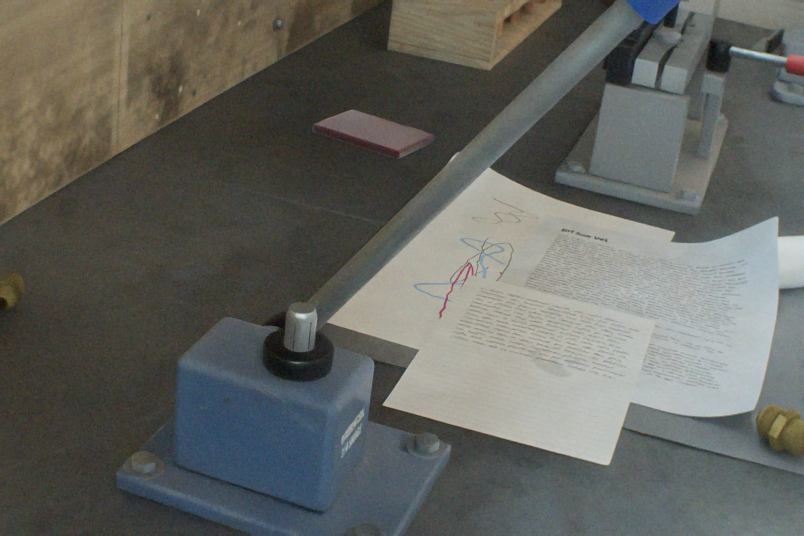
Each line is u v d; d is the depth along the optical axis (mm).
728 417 841
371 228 1057
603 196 1183
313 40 1532
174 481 692
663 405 845
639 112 1156
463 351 880
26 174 995
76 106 1044
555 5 1811
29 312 865
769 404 862
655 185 1177
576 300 973
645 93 1147
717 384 879
